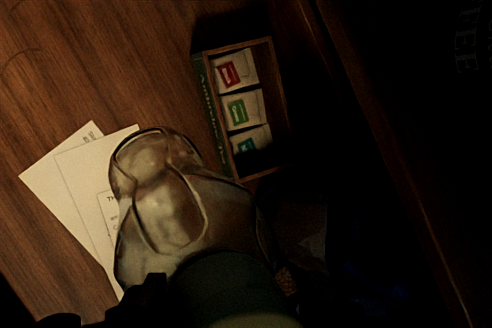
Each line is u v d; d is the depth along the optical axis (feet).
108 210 2.174
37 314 2.110
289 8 2.314
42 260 2.101
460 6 0.923
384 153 1.114
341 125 2.463
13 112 2.019
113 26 2.136
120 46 2.153
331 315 0.535
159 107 2.235
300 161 2.331
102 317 2.211
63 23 2.063
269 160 2.432
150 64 2.206
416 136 1.087
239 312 0.598
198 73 2.228
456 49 0.918
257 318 0.604
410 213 1.152
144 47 2.191
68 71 2.084
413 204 1.123
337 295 0.638
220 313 0.599
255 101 2.360
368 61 1.028
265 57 2.293
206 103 2.250
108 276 2.202
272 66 2.259
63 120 2.091
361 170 2.525
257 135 2.372
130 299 0.626
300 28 2.323
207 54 2.128
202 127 2.315
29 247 2.079
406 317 0.530
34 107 2.046
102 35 2.123
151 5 2.189
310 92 2.509
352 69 1.053
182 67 2.260
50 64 2.056
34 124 2.051
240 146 2.340
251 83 2.355
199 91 2.286
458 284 1.164
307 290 0.637
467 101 0.954
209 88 2.162
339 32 1.025
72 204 2.127
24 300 2.087
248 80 2.345
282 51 2.436
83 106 2.116
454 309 1.208
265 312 0.605
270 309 0.608
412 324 0.514
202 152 2.324
